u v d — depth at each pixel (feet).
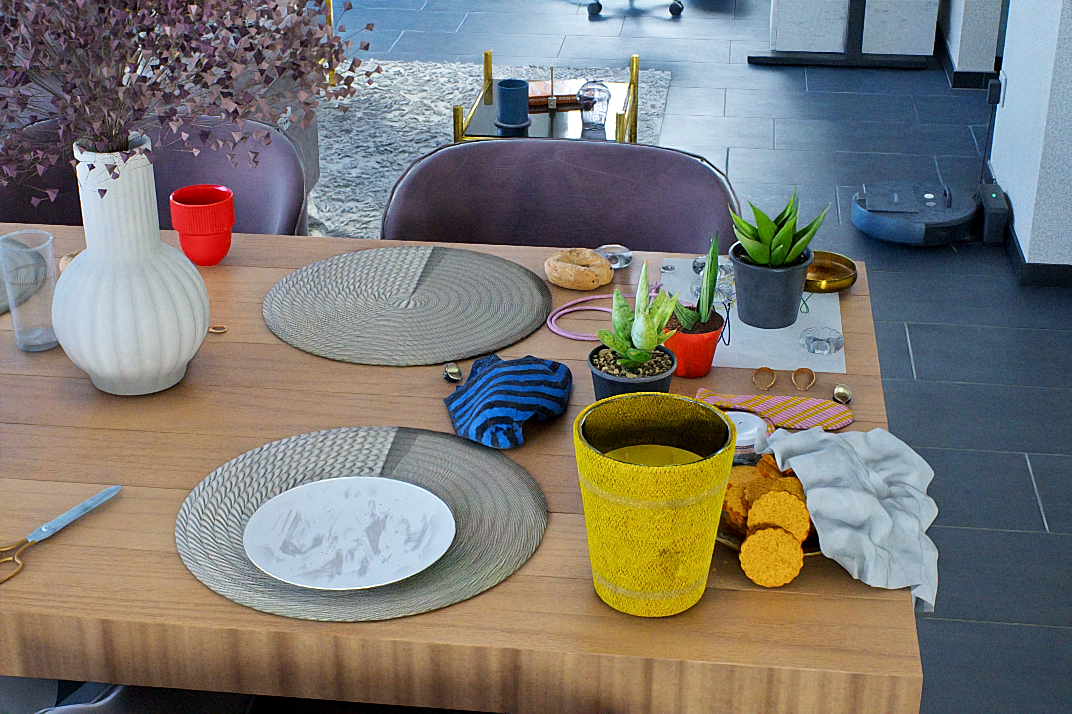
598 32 20.712
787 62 19.342
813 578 5.335
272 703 6.266
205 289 6.530
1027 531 10.282
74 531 5.592
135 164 6.136
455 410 6.307
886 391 11.974
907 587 5.289
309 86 6.276
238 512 5.678
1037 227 13.463
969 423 11.539
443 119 17.496
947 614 9.489
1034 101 13.623
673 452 5.237
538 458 6.034
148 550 5.493
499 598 5.236
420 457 6.017
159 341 6.277
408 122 17.355
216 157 9.198
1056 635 9.306
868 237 14.617
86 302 6.219
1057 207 13.371
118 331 6.220
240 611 5.174
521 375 6.269
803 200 15.438
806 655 4.967
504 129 13.770
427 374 6.642
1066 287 13.619
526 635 5.059
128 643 5.170
